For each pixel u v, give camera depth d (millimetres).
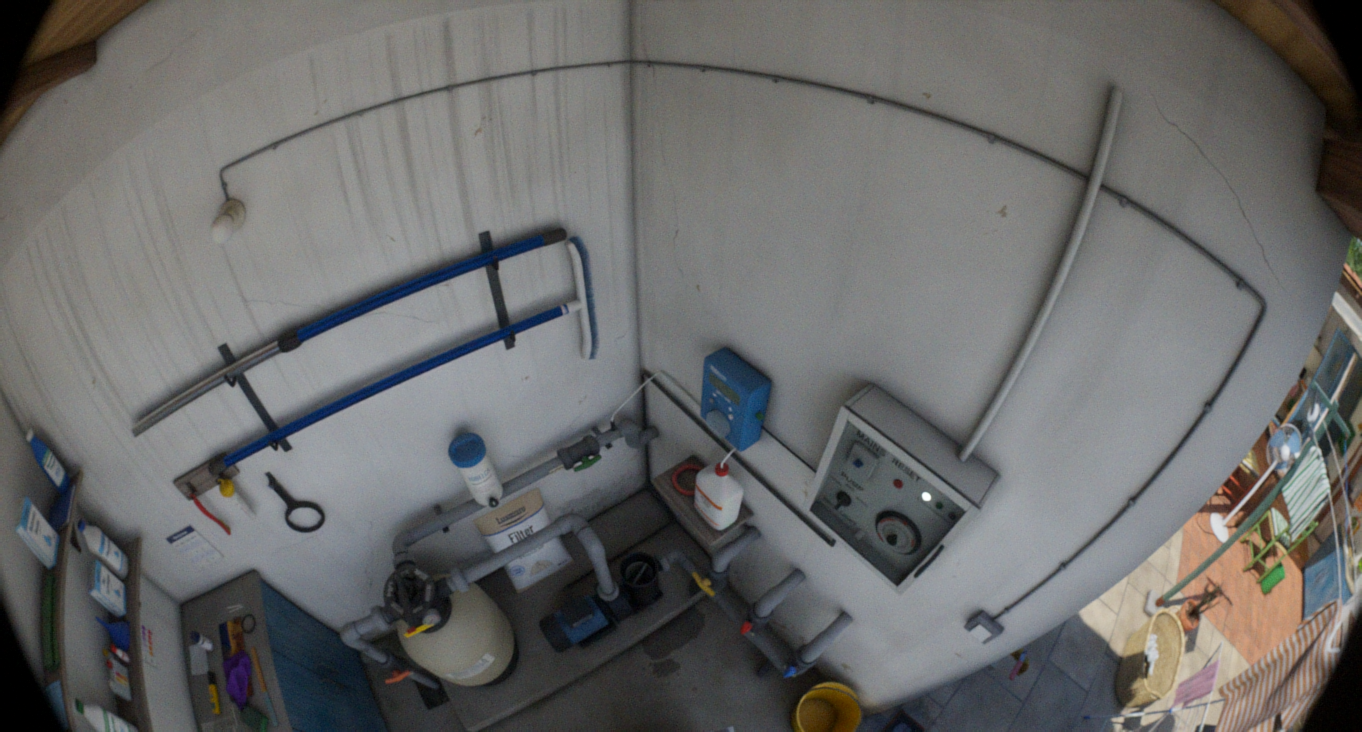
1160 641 1197
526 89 977
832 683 1422
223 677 646
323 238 835
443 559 1646
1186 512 372
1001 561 743
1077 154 415
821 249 881
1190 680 558
